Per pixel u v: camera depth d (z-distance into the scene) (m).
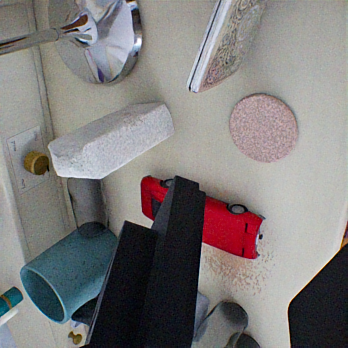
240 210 0.342
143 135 0.325
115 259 0.071
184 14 0.302
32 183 0.467
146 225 0.441
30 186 0.466
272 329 0.394
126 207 0.449
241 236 0.338
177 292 0.060
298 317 0.098
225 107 0.317
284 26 0.261
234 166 0.336
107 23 0.328
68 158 0.291
